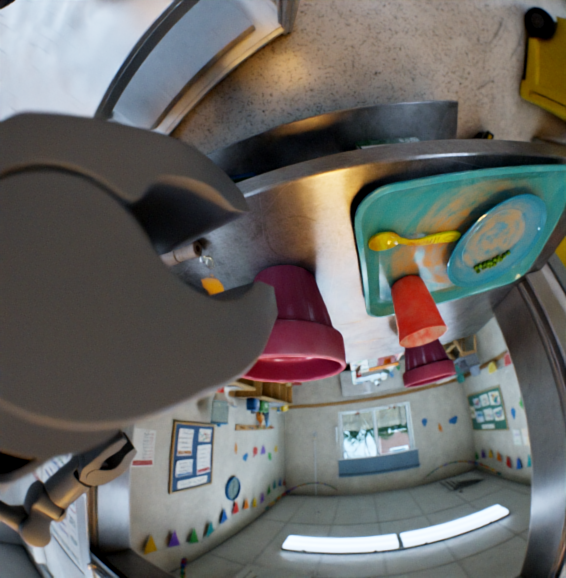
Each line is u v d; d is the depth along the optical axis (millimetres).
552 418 156
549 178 112
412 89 605
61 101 111
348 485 2788
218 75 533
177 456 1333
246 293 76
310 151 459
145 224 77
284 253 259
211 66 492
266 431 3024
